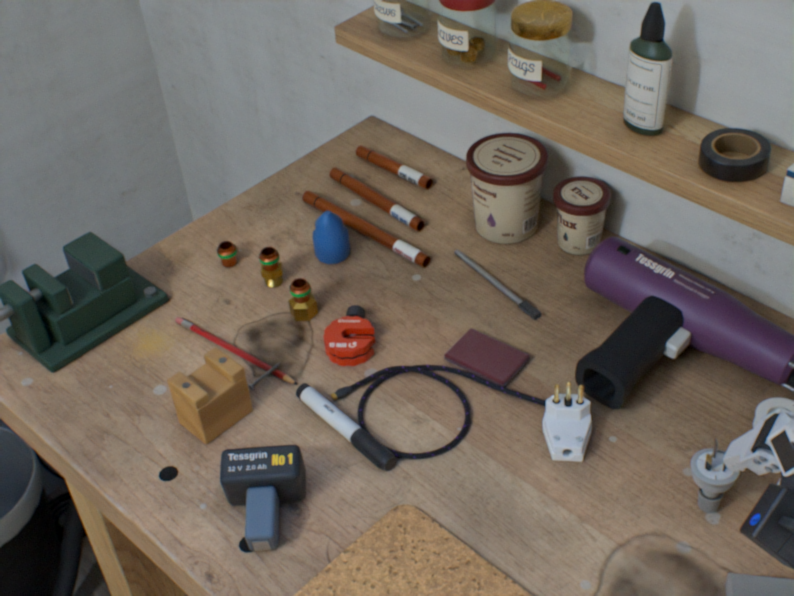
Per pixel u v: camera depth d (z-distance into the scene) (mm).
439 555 958
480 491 1011
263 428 1086
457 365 1130
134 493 1036
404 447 1056
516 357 1124
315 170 1410
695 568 939
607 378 1086
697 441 1040
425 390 1110
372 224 1319
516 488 1012
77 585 1972
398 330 1178
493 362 1121
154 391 1134
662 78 1040
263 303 1225
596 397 1075
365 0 1389
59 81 1762
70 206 1880
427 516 989
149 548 1018
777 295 1158
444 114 1393
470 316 1188
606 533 970
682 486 1003
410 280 1238
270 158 1766
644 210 1230
